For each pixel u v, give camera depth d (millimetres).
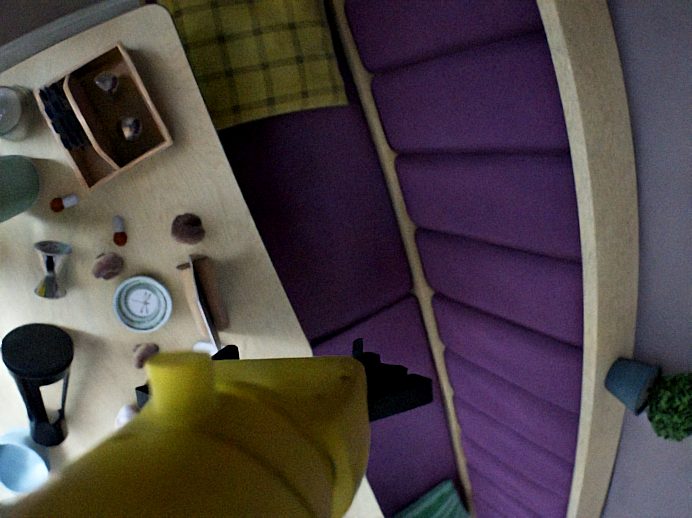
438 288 1082
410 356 1218
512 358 897
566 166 596
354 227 1050
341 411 142
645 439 709
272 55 792
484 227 829
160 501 60
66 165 546
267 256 689
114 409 641
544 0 438
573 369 734
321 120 976
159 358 106
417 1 697
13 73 485
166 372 98
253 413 111
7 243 530
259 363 205
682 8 373
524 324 838
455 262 948
